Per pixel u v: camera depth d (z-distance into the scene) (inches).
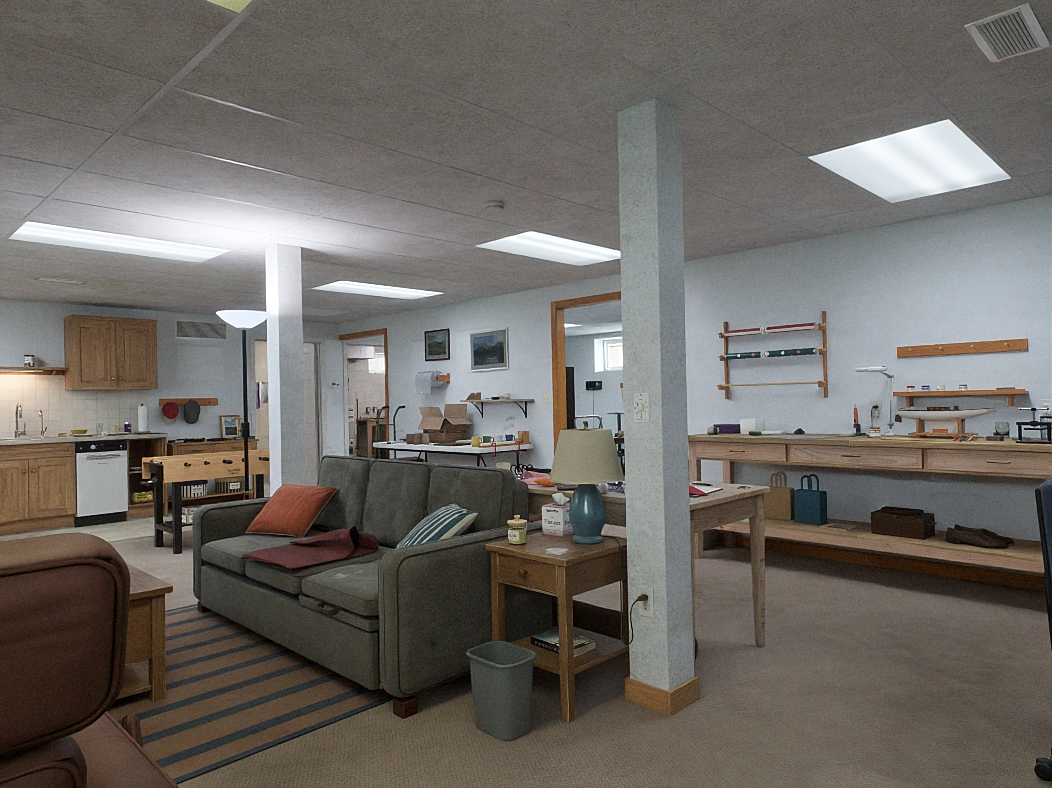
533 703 107.13
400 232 181.42
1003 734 95.85
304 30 83.44
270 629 129.93
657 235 103.36
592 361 476.79
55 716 34.87
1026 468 145.07
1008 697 107.23
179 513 223.23
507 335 288.62
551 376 271.75
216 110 105.44
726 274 218.36
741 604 155.59
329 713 105.02
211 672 122.52
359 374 546.64
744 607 153.37
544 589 103.48
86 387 287.87
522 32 84.68
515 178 139.62
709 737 95.61
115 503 285.31
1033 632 135.59
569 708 100.48
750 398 213.08
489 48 88.30
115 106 103.76
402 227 176.64
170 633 144.23
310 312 335.57
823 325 194.30
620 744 94.08
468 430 307.59
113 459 285.07
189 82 96.33
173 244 191.01
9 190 142.63
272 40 85.60
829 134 120.37
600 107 106.67
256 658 128.57
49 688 34.27
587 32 84.99
